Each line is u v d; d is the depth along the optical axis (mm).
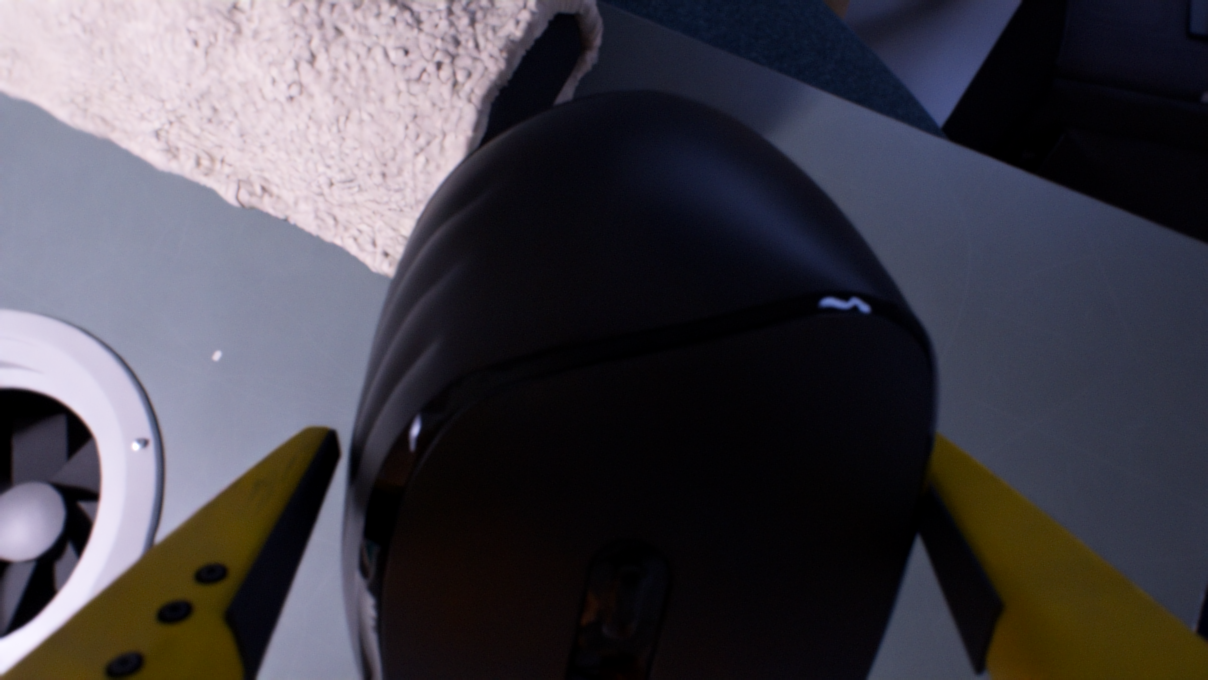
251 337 415
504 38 362
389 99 367
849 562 108
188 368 411
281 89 378
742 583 107
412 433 108
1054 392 402
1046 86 814
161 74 405
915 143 444
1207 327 411
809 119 449
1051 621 92
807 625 110
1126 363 406
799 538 106
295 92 377
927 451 107
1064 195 433
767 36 790
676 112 117
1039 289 418
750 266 104
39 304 422
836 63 783
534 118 123
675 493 104
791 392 102
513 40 363
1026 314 414
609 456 103
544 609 110
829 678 114
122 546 380
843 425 104
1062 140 843
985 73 1027
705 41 788
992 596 96
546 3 373
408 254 122
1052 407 399
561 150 112
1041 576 98
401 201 401
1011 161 915
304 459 122
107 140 450
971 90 1078
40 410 515
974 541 105
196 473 395
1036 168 888
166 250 430
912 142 444
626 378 102
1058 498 386
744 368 101
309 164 410
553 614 110
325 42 370
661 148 110
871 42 1410
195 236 432
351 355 412
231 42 381
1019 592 96
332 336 415
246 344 414
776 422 103
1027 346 409
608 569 107
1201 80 788
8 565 450
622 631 109
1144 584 374
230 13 380
